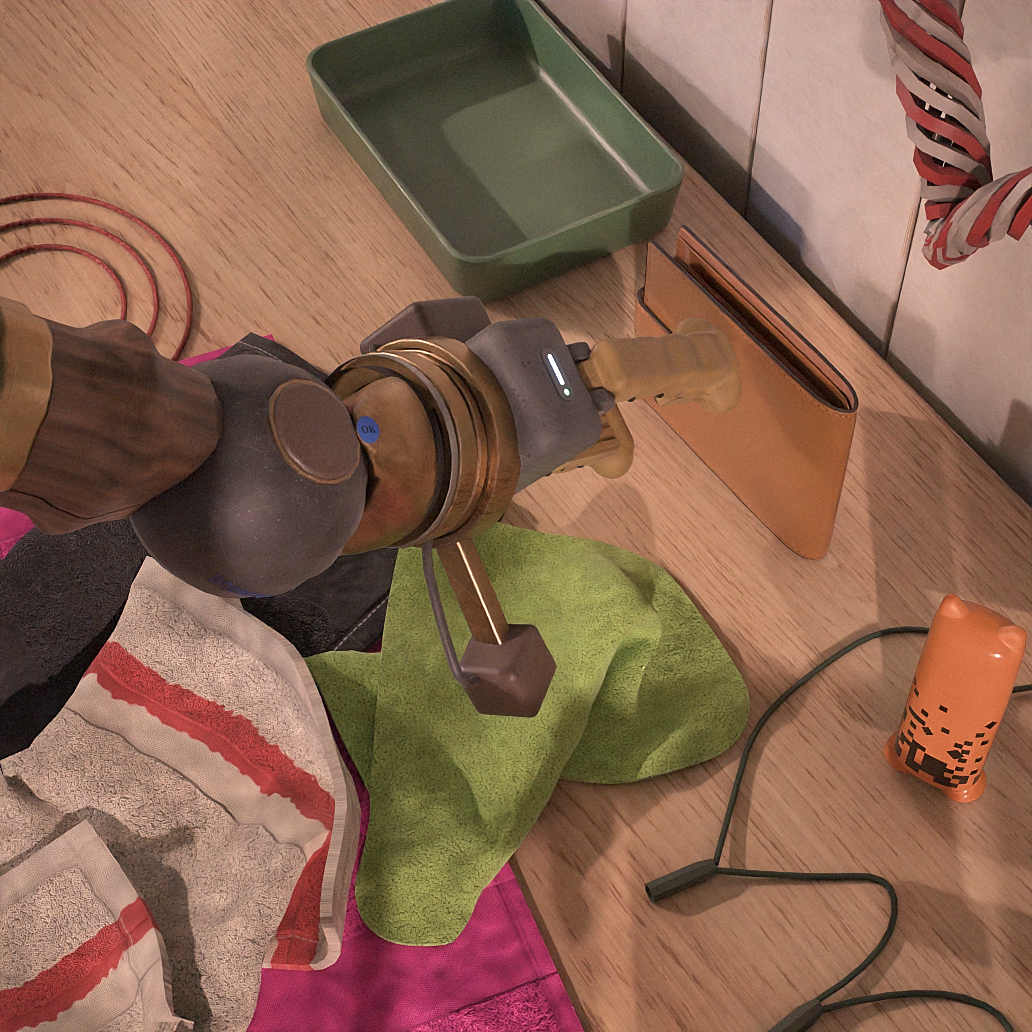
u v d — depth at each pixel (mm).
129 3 990
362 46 924
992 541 771
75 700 699
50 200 898
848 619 748
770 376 715
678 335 679
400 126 922
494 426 602
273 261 872
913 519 779
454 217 882
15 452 488
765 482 758
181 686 710
